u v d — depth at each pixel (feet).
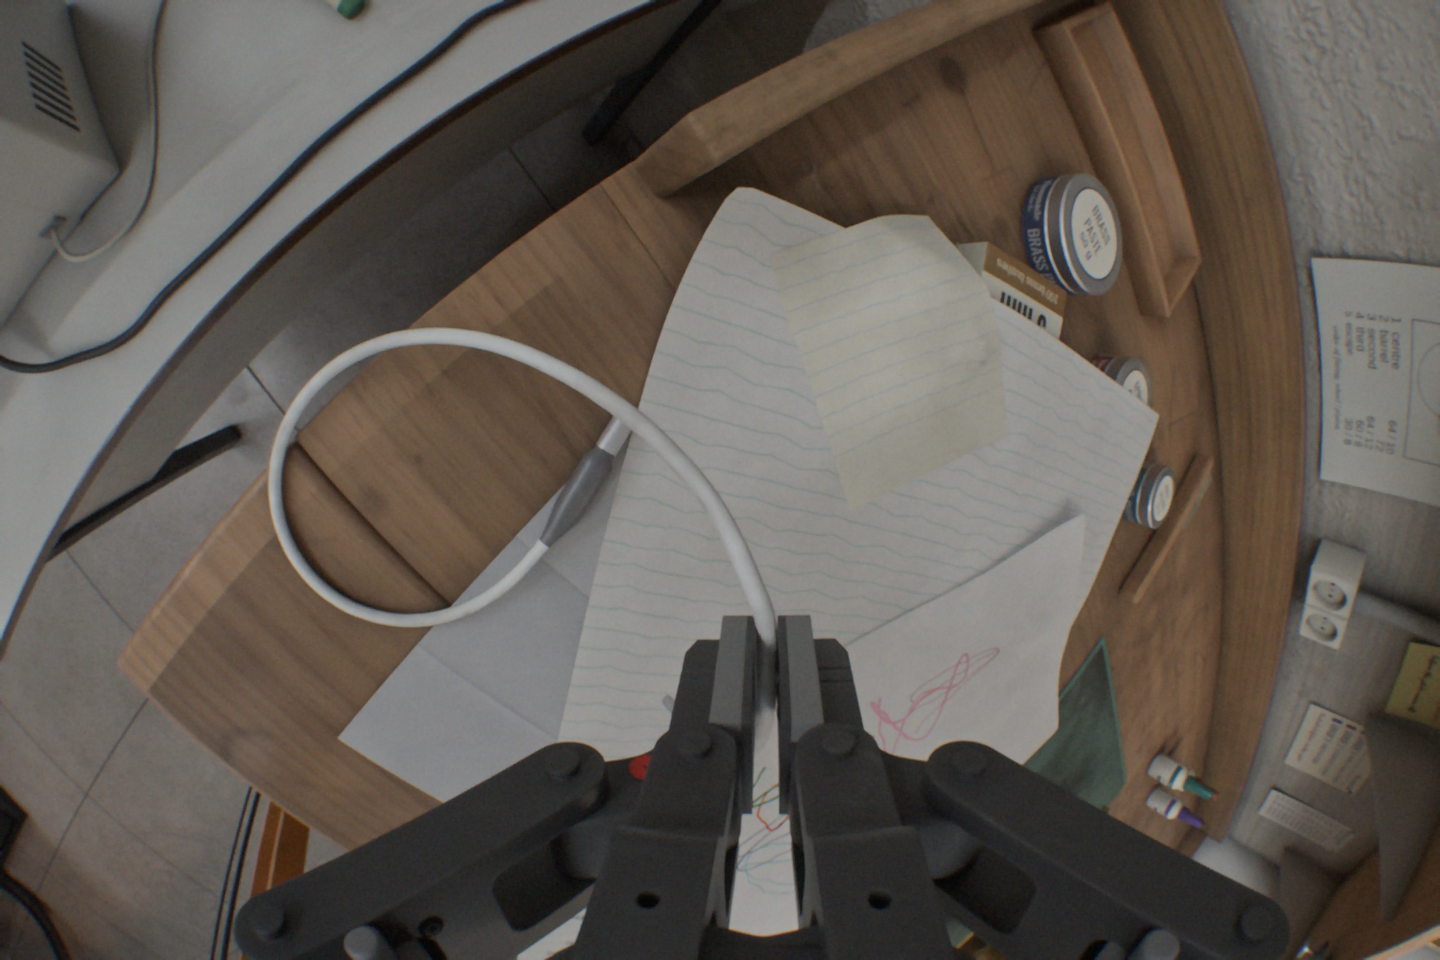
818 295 0.673
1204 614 1.626
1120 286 0.992
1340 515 1.119
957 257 0.695
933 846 0.231
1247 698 1.824
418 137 0.904
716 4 1.669
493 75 0.915
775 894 0.923
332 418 0.507
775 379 0.689
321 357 2.819
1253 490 1.331
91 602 2.265
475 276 0.541
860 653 0.843
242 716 0.501
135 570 2.428
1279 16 0.550
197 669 0.470
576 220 0.571
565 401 0.608
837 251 0.648
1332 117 0.597
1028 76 0.792
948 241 0.706
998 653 0.946
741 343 0.667
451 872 0.183
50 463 0.645
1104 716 1.356
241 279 0.803
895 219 0.666
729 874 0.253
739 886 0.876
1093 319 0.964
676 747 0.265
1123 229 0.937
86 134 0.476
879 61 0.496
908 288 0.677
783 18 1.656
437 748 0.614
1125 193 0.877
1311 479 1.175
